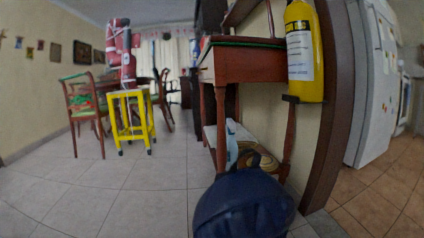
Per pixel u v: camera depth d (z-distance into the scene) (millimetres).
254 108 1168
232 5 880
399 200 286
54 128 1806
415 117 777
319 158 488
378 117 606
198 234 327
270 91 891
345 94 408
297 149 652
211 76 609
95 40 3050
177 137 1788
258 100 1081
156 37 3990
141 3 2575
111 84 1512
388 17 441
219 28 1471
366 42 533
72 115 1182
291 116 610
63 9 1615
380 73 532
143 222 601
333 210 508
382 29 462
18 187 536
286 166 659
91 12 2294
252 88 1168
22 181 624
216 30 1474
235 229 293
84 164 1111
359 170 719
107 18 2849
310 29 353
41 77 1474
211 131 1249
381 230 232
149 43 4145
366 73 592
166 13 3332
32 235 269
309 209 529
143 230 551
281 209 313
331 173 489
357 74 671
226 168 696
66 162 1100
